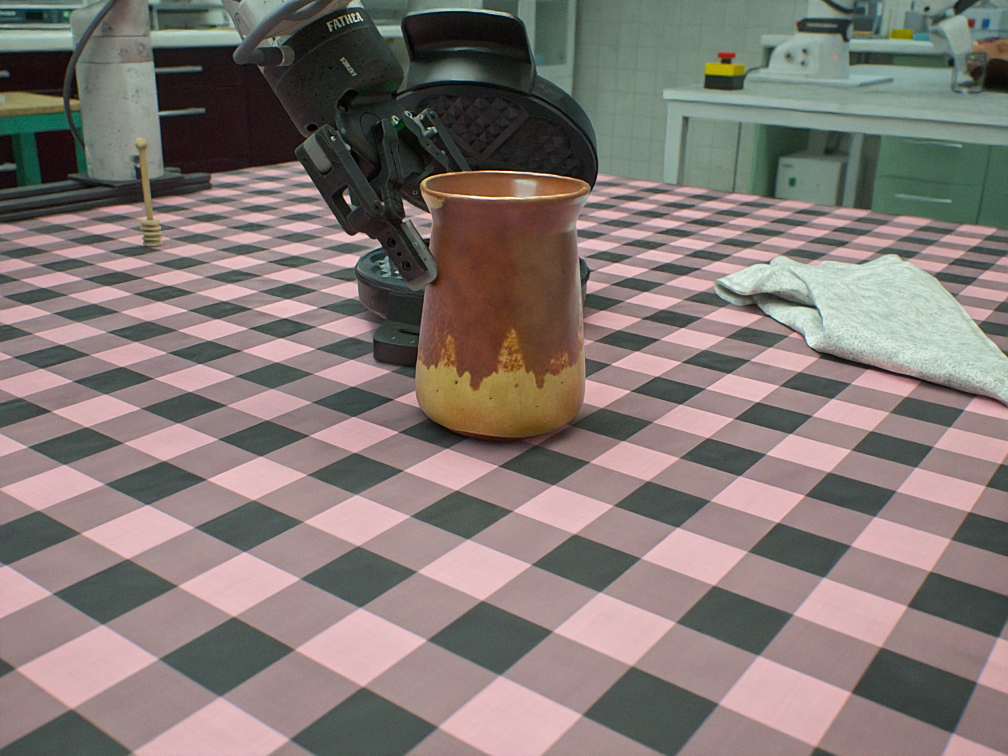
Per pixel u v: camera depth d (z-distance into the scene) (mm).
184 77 3031
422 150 638
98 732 367
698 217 1265
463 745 365
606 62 4996
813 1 2504
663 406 674
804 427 646
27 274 946
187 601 447
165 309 853
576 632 432
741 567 484
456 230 576
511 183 645
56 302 864
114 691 389
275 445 602
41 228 1126
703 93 2182
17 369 712
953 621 446
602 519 526
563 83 4917
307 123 607
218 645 417
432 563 481
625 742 368
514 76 760
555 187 634
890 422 657
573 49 4921
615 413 661
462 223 571
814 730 377
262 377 708
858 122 2022
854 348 750
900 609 454
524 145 828
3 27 2763
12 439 602
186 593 453
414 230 593
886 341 739
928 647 427
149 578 464
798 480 574
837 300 823
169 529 506
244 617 436
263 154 3340
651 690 396
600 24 4959
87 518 515
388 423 637
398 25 3949
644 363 753
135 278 941
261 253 1042
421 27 756
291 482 557
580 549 497
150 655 410
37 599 446
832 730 377
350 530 509
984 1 3789
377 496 544
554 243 580
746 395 696
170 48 2971
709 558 491
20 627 426
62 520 512
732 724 379
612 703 389
